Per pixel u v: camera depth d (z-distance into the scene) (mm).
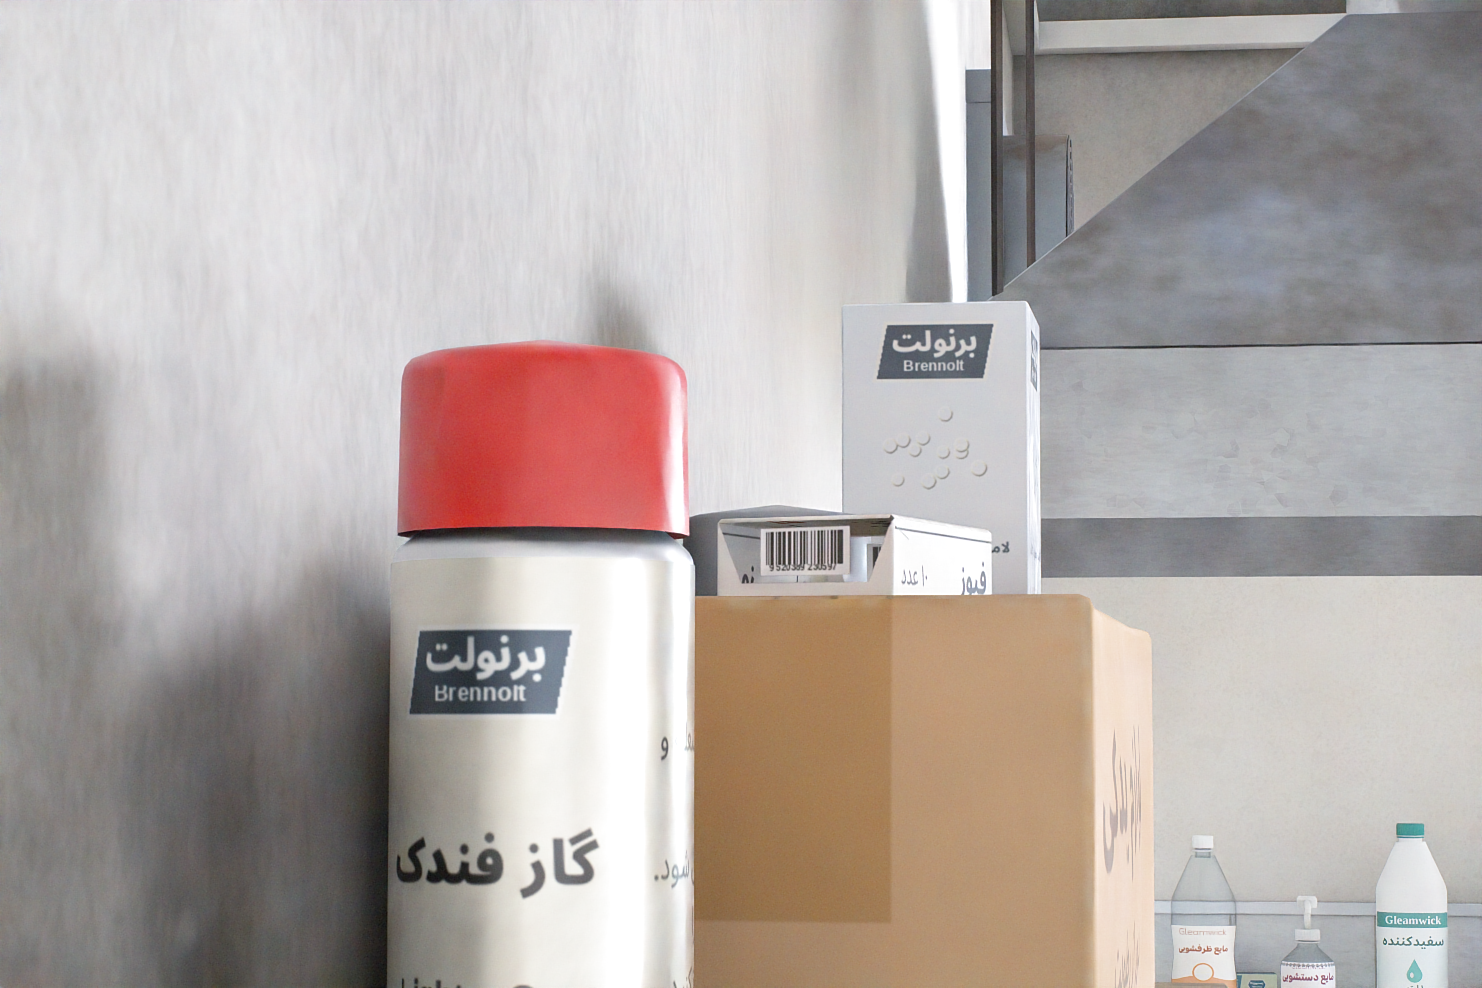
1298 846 4264
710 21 1191
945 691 607
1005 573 1028
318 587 608
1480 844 4233
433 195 712
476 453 501
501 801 494
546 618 496
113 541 485
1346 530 2997
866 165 1906
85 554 472
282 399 583
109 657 483
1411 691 4260
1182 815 4287
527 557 496
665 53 1074
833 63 1694
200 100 533
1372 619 4274
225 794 544
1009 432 1032
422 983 498
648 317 1031
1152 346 2156
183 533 521
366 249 649
